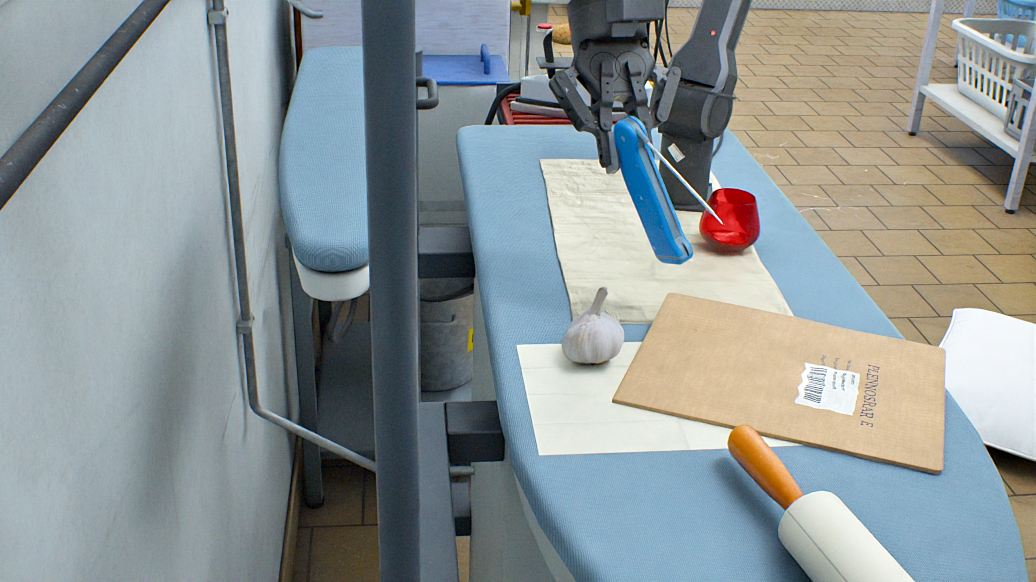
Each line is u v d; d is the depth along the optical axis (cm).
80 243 75.8
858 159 424.9
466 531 172.4
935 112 484.6
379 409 76.1
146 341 95.4
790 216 134.1
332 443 158.6
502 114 176.1
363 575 207.2
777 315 109.4
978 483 86.4
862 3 664.0
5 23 61.3
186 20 115.9
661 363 100.8
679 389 96.8
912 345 105.4
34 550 64.7
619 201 136.1
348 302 305.3
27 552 63.4
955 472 87.6
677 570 76.4
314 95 112.3
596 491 84.1
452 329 235.7
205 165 126.6
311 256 80.5
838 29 620.3
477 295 148.6
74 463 73.3
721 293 114.5
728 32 128.1
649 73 106.3
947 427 93.5
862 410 94.7
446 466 106.3
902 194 393.3
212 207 131.0
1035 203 390.4
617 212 132.9
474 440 112.2
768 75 527.7
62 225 71.7
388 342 73.2
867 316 111.3
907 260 342.6
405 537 81.0
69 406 72.5
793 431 91.5
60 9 71.7
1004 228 368.6
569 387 97.3
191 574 113.0
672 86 106.5
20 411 62.9
